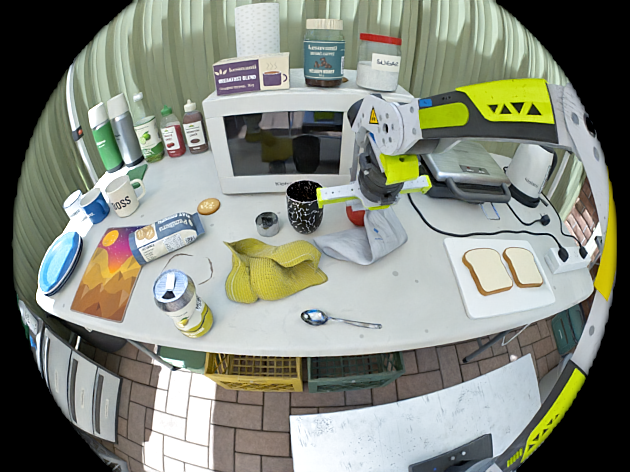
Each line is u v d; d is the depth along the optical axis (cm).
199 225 51.4
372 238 45.0
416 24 61.9
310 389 86.0
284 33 70.3
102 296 40.7
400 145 21.8
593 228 95.5
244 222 55.8
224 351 38.7
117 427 68.8
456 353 104.4
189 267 47.2
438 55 73.2
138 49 62.8
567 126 6.0
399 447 25.8
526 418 23.6
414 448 25.3
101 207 55.1
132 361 96.5
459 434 25.6
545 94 6.3
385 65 39.3
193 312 32.9
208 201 59.7
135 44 59.4
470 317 39.5
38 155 57.0
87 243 51.1
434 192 59.7
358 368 102.6
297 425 28.6
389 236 47.0
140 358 98.4
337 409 90.3
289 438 81.6
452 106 13.6
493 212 60.4
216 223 55.6
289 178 57.8
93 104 75.6
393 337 38.4
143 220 56.7
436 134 16.3
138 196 63.9
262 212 58.0
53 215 81.2
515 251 47.7
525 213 61.3
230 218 56.7
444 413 28.4
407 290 44.4
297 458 25.3
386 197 35.3
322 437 27.5
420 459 23.9
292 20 66.2
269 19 42.2
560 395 6.4
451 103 13.7
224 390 93.9
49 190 75.9
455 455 21.8
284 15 64.4
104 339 87.0
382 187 32.1
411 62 74.9
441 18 59.4
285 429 84.0
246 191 60.2
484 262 45.7
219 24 64.1
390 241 46.8
